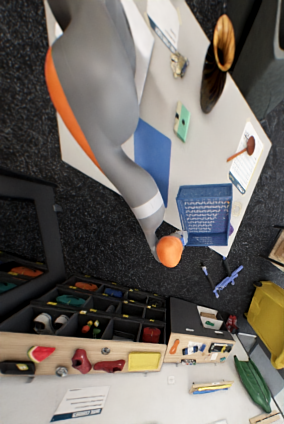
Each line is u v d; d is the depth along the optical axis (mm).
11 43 782
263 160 935
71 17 247
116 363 1086
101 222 1331
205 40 609
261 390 1785
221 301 2486
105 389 1070
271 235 2100
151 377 1328
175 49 595
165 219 919
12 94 859
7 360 805
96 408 959
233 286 2392
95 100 264
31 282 1038
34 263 1019
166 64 607
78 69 241
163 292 1976
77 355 898
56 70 245
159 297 1898
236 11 788
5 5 729
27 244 941
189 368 1638
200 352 1651
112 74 252
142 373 1315
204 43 612
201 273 2027
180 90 658
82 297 1283
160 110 669
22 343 790
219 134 788
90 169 691
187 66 629
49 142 996
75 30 229
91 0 230
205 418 1275
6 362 792
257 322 2423
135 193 395
